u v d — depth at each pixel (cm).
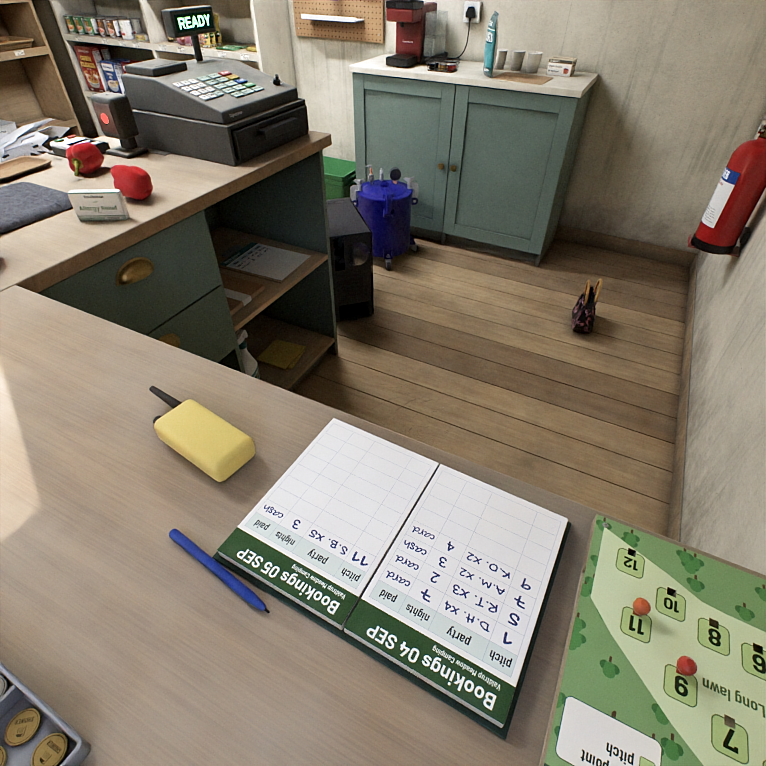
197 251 122.5
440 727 37.5
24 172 124.8
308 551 46.8
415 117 258.3
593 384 204.1
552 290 259.9
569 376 207.8
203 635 42.4
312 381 203.8
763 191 170.6
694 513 136.8
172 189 119.1
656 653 40.0
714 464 134.7
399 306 246.9
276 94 139.7
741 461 117.6
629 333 231.5
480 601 43.4
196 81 131.6
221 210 194.6
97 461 56.4
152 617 43.4
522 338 227.7
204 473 55.3
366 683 39.7
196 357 70.8
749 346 139.7
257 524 49.0
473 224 279.9
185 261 120.1
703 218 184.3
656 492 163.8
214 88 132.4
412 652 40.2
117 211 104.1
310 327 212.9
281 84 145.1
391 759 36.0
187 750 36.3
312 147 149.3
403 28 251.0
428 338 226.9
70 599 44.6
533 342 225.5
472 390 200.6
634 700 37.4
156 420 58.2
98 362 69.7
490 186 262.2
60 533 49.5
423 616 42.4
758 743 35.5
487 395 198.5
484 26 256.0
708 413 155.6
